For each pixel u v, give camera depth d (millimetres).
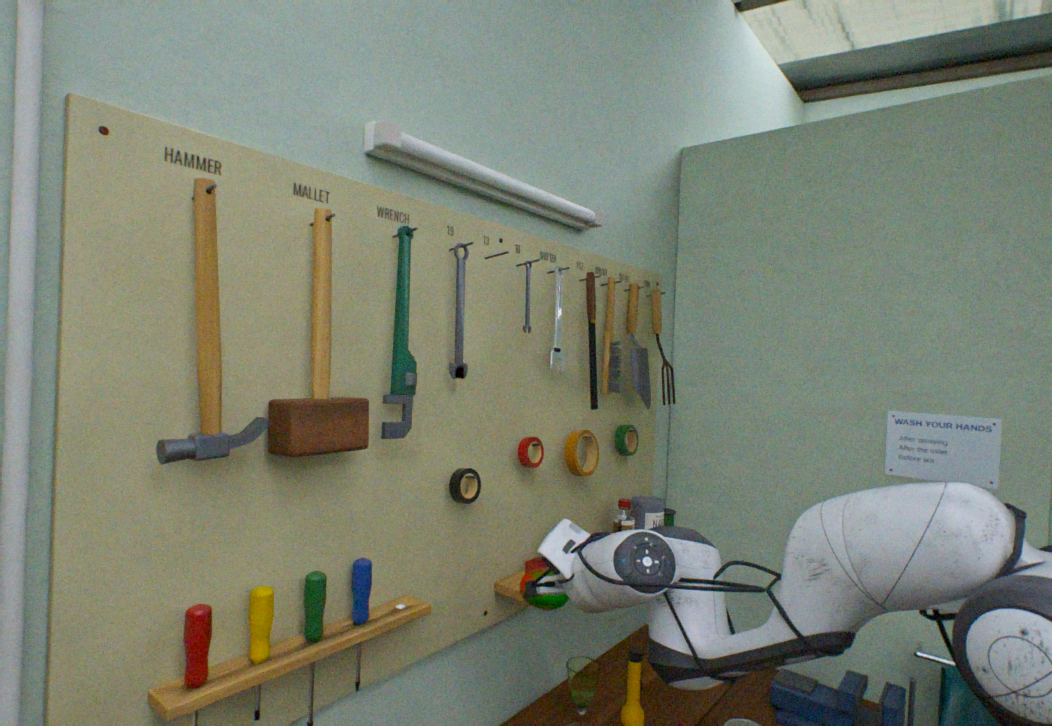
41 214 596
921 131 1372
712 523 1662
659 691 1328
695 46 1798
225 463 729
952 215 1333
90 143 609
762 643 611
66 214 596
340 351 850
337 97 852
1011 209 1269
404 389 891
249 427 711
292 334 791
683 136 1756
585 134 1351
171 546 684
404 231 889
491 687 1168
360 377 878
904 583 504
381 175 917
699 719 1229
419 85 968
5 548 563
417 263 955
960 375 1318
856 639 1435
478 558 1096
